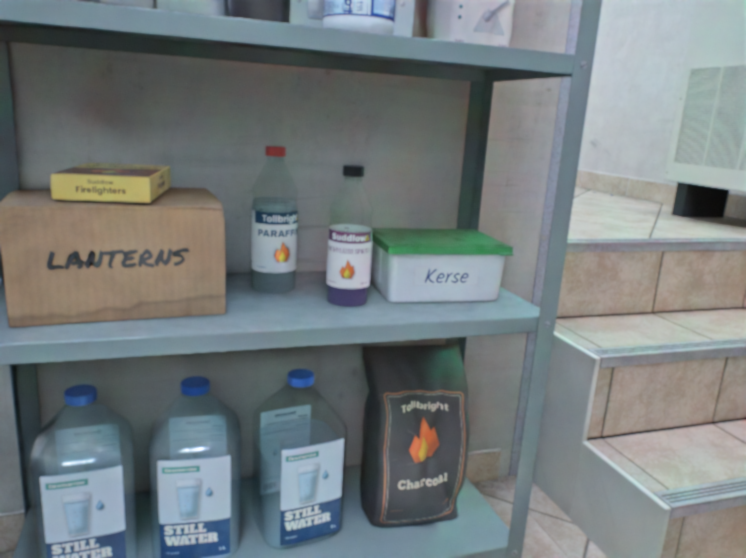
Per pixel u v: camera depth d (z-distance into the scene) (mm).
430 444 1179
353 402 1373
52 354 806
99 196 851
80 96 1045
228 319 927
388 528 1187
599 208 2207
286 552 1105
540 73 1068
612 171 2792
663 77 2492
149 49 1045
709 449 1363
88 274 856
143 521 1164
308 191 1213
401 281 1046
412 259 1038
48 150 1052
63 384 1164
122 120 1075
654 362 1370
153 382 1218
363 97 1198
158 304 904
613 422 1383
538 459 1529
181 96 1095
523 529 1155
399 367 1192
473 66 1191
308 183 1209
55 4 705
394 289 1049
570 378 1398
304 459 1068
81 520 972
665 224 1914
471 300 1092
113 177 847
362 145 1223
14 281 825
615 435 1403
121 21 730
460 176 1308
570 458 1406
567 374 1408
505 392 1500
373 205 1264
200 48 1069
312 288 1118
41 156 1051
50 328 847
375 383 1162
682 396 1430
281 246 1047
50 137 1048
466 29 995
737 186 1863
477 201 1297
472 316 1014
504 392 1499
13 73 1006
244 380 1277
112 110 1066
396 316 990
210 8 906
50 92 1030
